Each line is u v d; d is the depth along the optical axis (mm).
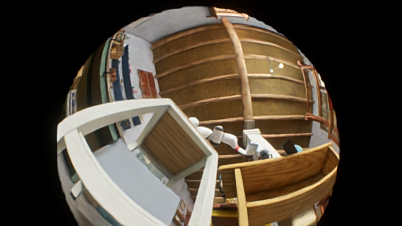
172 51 1946
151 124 467
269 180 484
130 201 125
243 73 1682
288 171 427
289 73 1447
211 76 2152
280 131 2323
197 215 206
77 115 78
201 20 1069
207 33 1496
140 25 673
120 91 1187
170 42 1782
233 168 501
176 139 516
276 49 1186
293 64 1146
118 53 785
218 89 2279
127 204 107
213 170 371
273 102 2040
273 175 463
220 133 950
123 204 102
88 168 82
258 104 2193
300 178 421
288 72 1447
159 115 435
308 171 382
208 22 1173
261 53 1468
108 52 417
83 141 95
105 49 345
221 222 754
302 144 2214
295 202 243
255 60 1647
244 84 1798
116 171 163
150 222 116
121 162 182
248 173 495
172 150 556
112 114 156
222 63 1924
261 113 2276
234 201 700
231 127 2674
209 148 468
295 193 236
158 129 513
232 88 2184
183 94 2534
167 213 201
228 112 2510
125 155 199
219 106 2483
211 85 2270
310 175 387
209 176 325
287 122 2134
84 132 104
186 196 4034
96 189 80
